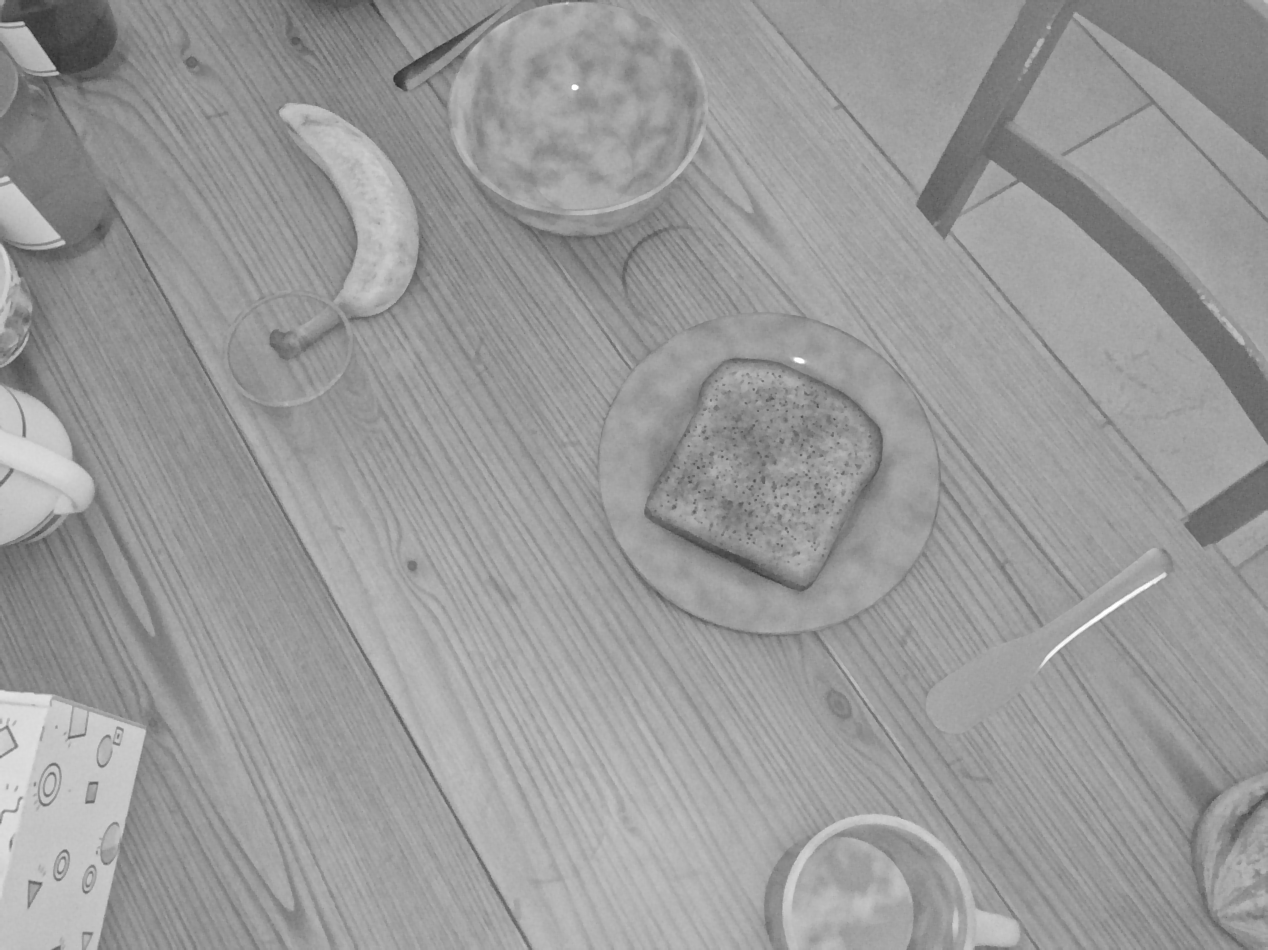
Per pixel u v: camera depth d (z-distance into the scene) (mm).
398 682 599
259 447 644
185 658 602
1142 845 573
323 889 562
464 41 736
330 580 618
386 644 606
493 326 672
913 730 592
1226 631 612
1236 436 1476
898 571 601
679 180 650
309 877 564
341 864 567
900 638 609
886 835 520
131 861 566
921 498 617
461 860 568
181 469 639
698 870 567
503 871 566
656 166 693
